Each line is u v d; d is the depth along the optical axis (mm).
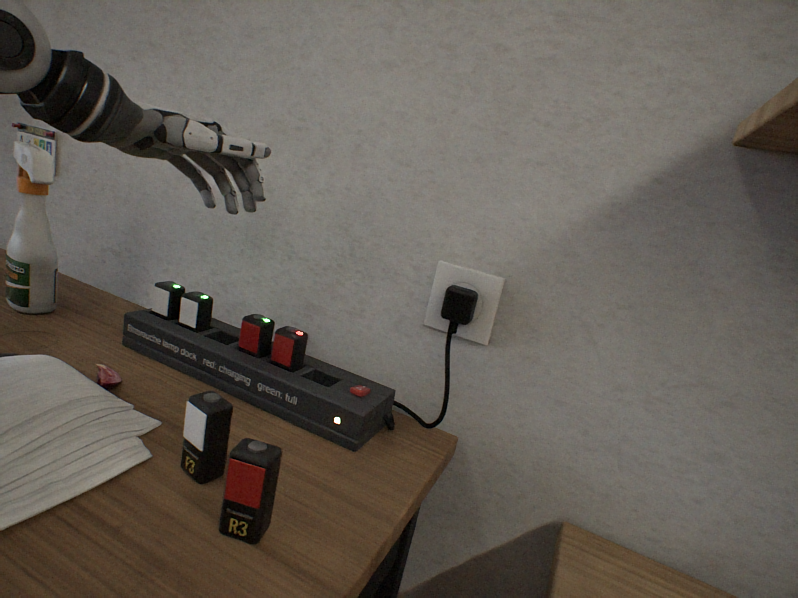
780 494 478
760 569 495
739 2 433
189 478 418
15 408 400
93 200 818
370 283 628
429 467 512
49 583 301
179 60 699
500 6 514
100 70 389
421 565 661
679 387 500
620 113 484
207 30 671
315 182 638
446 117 555
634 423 523
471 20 528
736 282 466
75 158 821
